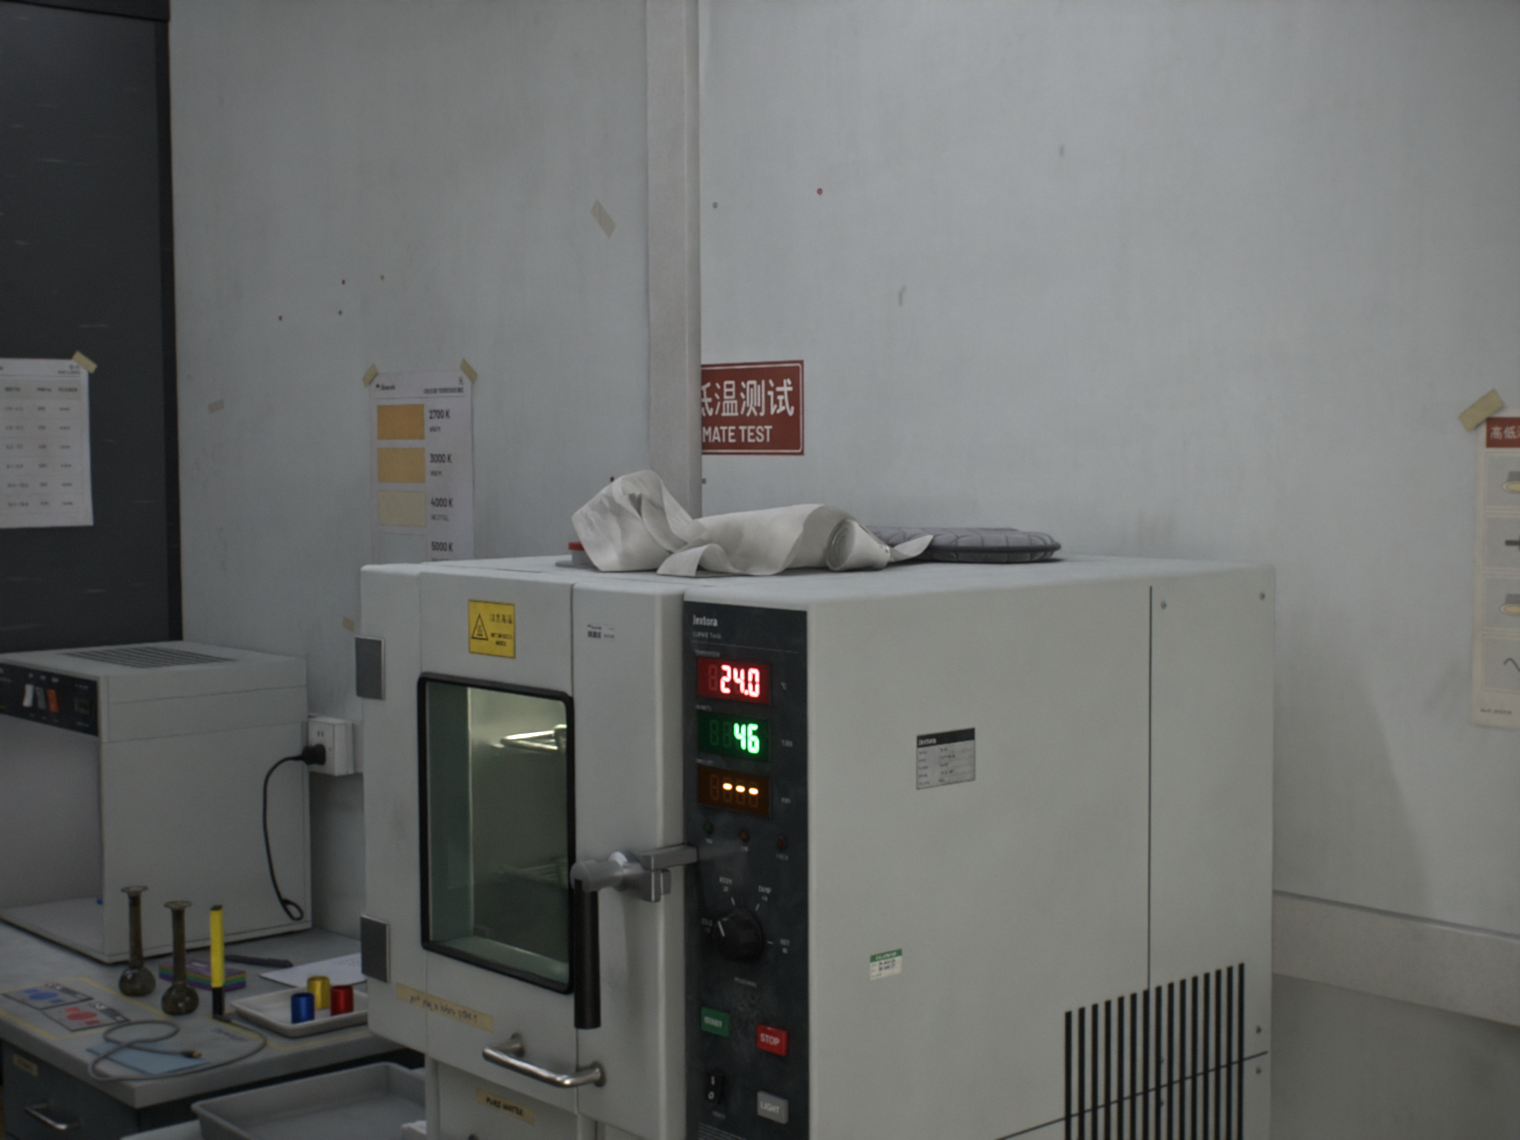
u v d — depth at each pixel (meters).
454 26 3.225
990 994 1.806
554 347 3.071
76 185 3.818
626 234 2.933
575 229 3.020
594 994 1.772
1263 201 2.152
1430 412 2.022
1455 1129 2.037
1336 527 2.106
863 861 1.700
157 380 3.936
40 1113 2.927
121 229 3.878
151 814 3.377
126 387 3.897
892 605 1.709
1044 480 2.387
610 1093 1.838
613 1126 1.839
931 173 2.496
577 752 1.852
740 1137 1.743
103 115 3.846
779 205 2.696
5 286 3.741
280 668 3.516
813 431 2.668
